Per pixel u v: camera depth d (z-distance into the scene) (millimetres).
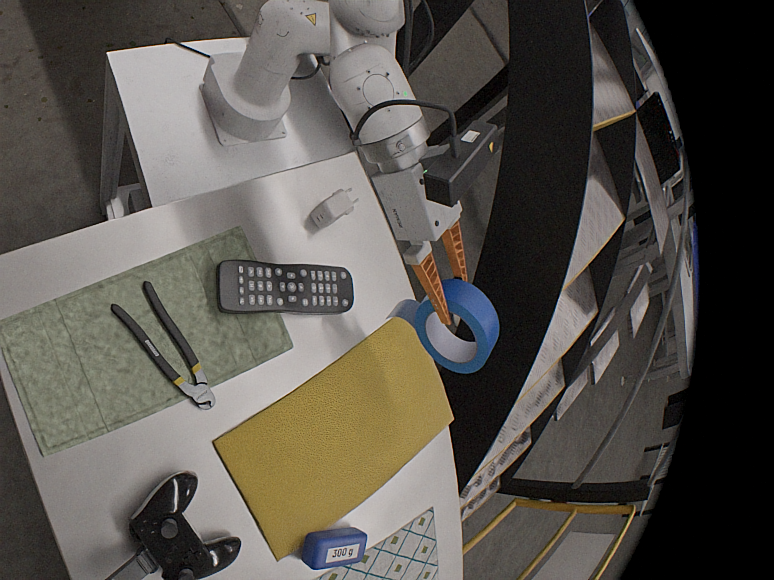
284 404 579
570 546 572
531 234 516
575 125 351
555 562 581
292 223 634
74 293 608
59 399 580
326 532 523
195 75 801
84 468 566
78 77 1698
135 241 627
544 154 440
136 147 768
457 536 526
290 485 553
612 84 360
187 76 800
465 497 980
